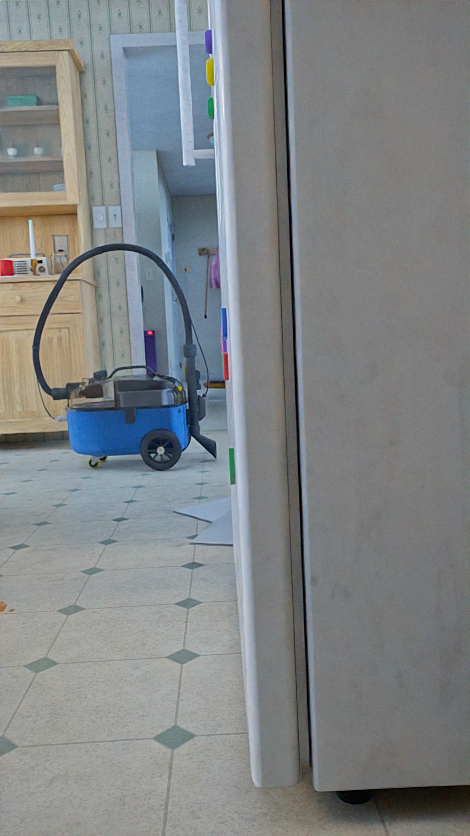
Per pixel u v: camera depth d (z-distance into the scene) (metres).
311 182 0.658
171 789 0.801
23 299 3.375
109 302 3.809
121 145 3.710
